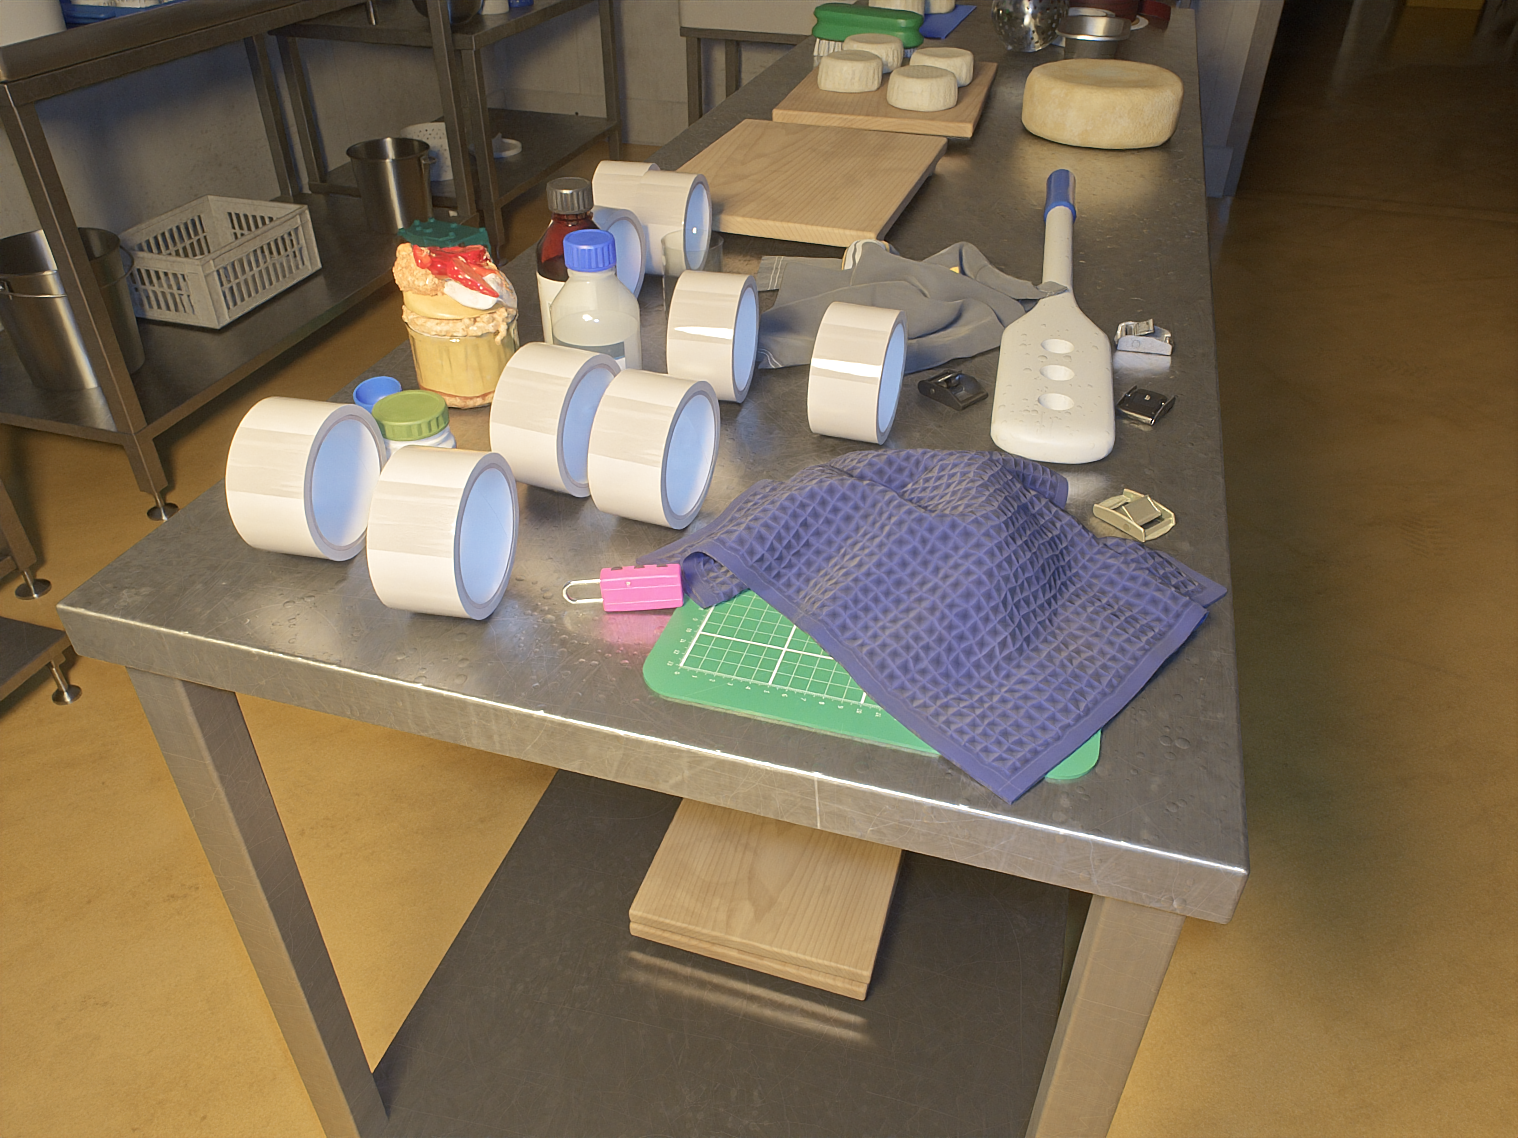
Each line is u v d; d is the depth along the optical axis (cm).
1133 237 116.1
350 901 154.9
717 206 114.3
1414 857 162.0
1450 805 170.0
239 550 69.9
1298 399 277.6
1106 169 135.3
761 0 355.5
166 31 209.0
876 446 80.7
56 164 272.6
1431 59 592.7
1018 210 122.9
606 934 122.5
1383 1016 141.5
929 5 213.1
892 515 63.1
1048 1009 115.4
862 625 61.2
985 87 156.0
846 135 135.9
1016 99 162.8
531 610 65.1
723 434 82.1
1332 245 365.5
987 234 116.7
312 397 276.1
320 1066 94.2
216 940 149.8
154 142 299.5
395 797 170.4
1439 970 146.9
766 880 121.1
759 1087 108.5
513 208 391.7
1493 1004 142.9
